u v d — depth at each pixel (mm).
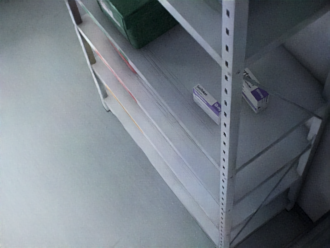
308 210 2331
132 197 2574
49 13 3144
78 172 2659
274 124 1563
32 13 3157
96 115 2798
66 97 2865
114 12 1546
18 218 2575
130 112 2292
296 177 2092
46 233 2528
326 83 1522
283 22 1065
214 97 1622
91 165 2670
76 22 2150
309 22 1086
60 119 2806
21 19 3144
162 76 1672
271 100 1600
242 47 976
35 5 3183
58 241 2505
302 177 2110
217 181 1806
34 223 2556
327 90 1540
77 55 2985
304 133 1858
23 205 2604
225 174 1491
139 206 2550
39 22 3120
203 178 1816
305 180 2168
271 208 2353
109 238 2491
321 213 2218
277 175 2103
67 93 2876
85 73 2924
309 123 1845
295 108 1580
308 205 2297
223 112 1203
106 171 2648
